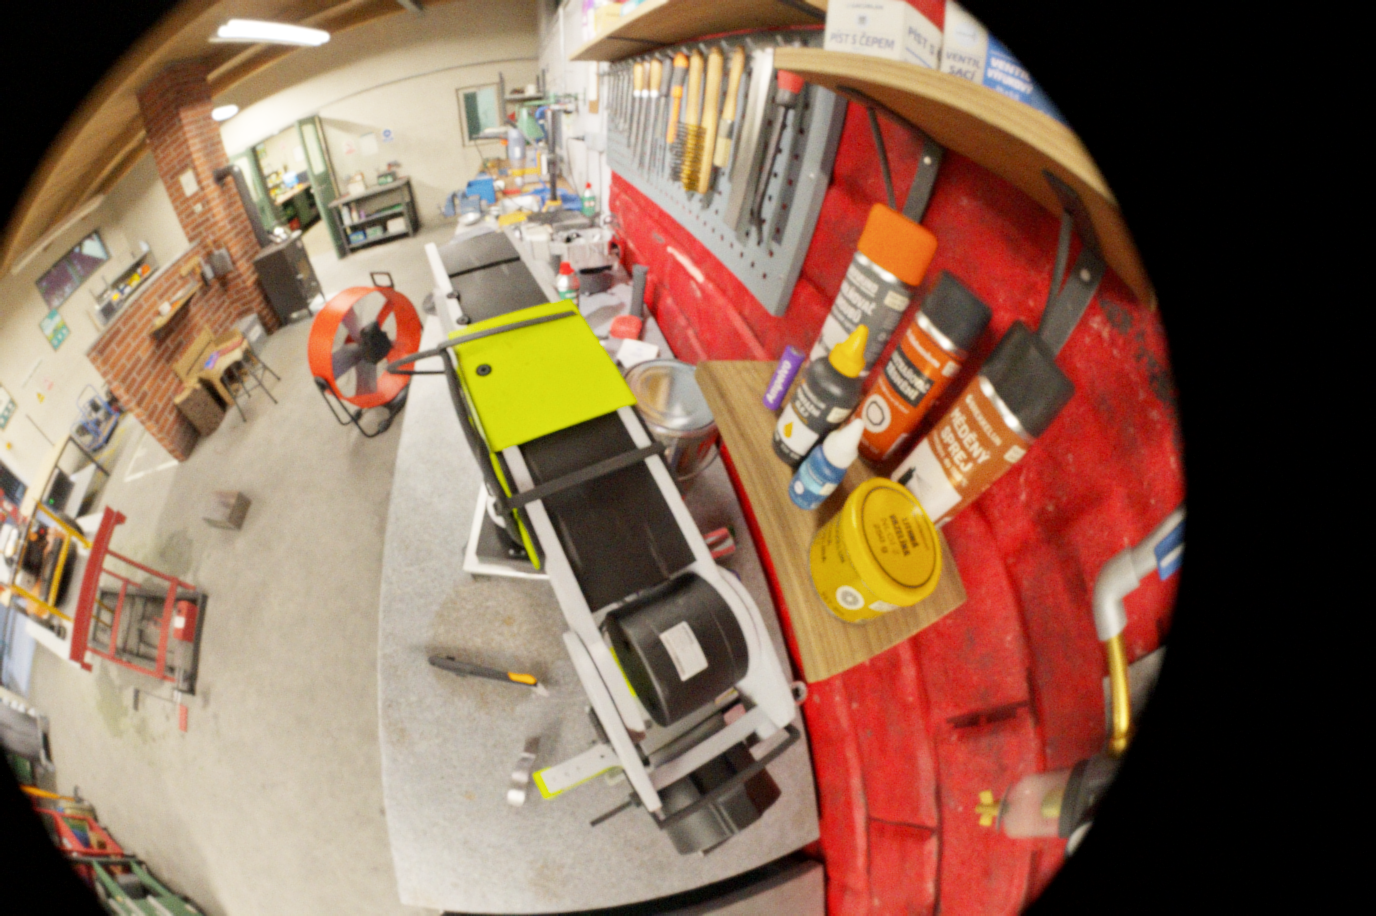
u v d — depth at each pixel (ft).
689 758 0.418
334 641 4.434
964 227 0.451
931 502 0.607
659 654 0.398
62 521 1.975
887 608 0.558
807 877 0.940
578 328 0.589
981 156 0.217
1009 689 0.429
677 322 2.862
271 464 6.204
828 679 1.379
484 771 1.414
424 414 2.612
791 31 0.503
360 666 4.271
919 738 0.758
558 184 6.450
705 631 0.409
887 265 0.598
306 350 8.349
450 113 9.176
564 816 1.295
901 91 0.204
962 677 0.632
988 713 0.504
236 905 1.601
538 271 0.649
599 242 2.959
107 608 3.736
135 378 4.440
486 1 5.112
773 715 0.419
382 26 5.044
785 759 1.354
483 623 1.820
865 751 1.027
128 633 3.910
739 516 2.111
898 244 0.538
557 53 4.730
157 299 4.679
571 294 2.633
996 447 0.407
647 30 1.062
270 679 4.020
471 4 5.126
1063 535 0.328
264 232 6.905
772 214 1.242
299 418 6.867
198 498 5.799
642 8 0.752
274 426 6.799
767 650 0.407
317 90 6.497
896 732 0.882
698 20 0.750
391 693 1.603
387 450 6.251
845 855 0.901
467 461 2.369
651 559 0.469
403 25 5.287
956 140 0.245
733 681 0.413
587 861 1.160
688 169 1.511
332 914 2.110
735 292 1.905
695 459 1.751
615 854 1.175
